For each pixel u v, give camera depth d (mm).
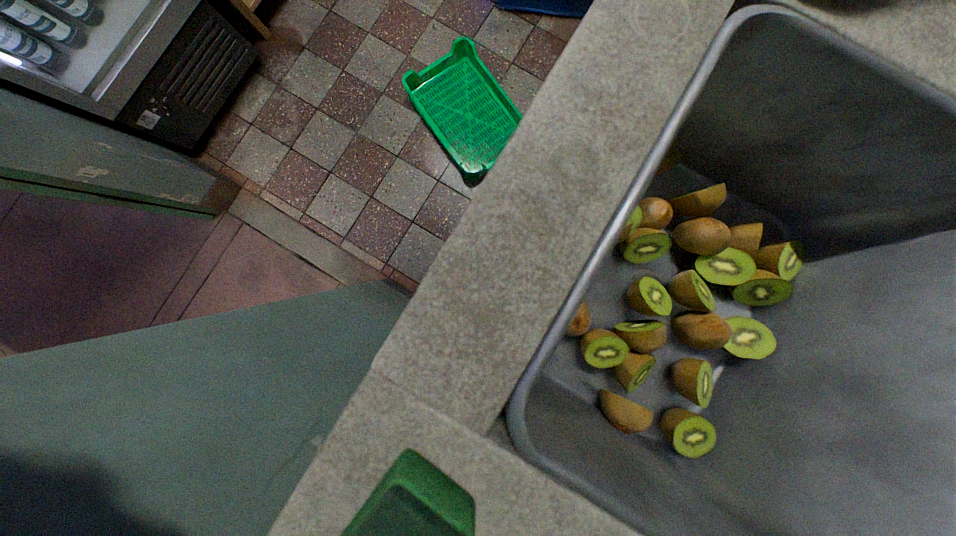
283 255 1000
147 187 757
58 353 197
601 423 251
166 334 262
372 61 1055
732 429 256
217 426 213
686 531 151
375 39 1062
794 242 270
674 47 159
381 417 144
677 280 280
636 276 304
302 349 356
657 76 158
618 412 253
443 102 1031
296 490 142
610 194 153
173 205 852
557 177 153
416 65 1055
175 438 190
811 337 240
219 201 969
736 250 266
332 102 1043
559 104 156
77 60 706
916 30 160
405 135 1034
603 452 190
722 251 267
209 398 230
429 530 110
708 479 247
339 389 326
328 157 1027
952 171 182
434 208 1013
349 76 1051
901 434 172
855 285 232
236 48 932
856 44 161
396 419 143
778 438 223
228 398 239
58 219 1008
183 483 171
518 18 1070
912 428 169
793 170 244
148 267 995
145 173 737
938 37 160
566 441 173
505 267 149
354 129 1035
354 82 1049
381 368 145
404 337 147
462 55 1032
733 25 159
